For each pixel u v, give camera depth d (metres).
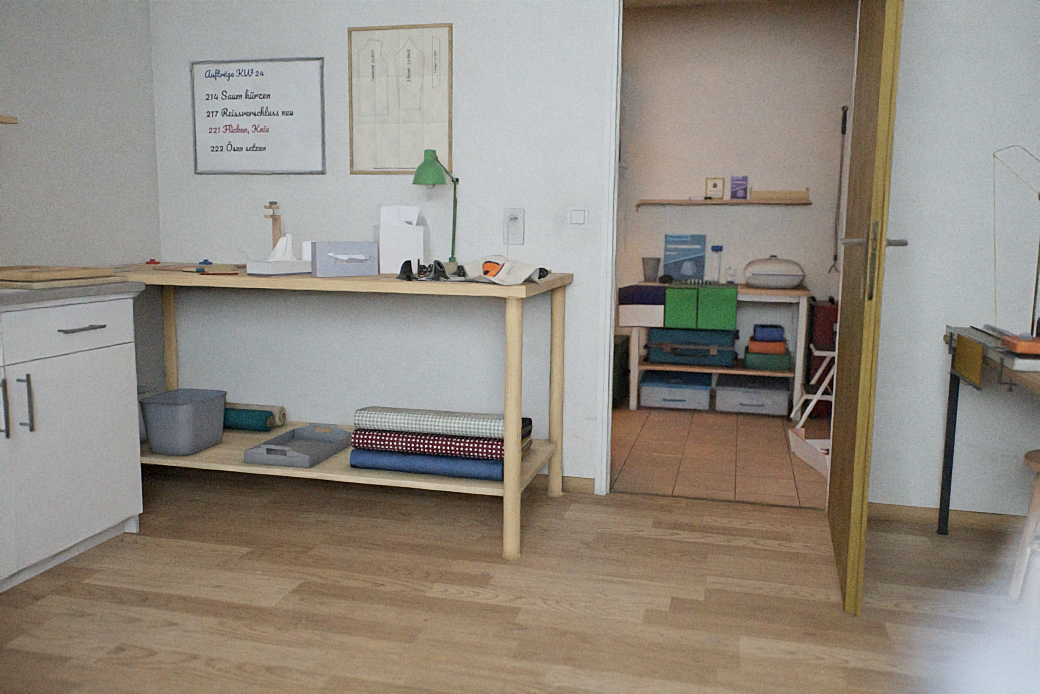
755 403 5.097
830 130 5.176
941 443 3.167
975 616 0.161
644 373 5.429
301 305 3.740
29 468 2.528
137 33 3.667
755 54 5.225
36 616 2.381
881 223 2.292
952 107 3.016
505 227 3.460
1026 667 0.143
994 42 2.959
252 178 3.719
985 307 3.072
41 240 3.217
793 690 2.047
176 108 3.766
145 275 2.996
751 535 3.070
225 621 2.361
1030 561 2.870
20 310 2.472
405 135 3.515
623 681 2.076
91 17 3.411
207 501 3.366
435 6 3.423
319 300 3.715
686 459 4.061
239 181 3.736
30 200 3.160
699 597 2.551
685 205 5.442
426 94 3.471
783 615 2.441
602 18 3.270
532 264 3.461
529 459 3.201
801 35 5.149
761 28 5.198
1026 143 2.974
